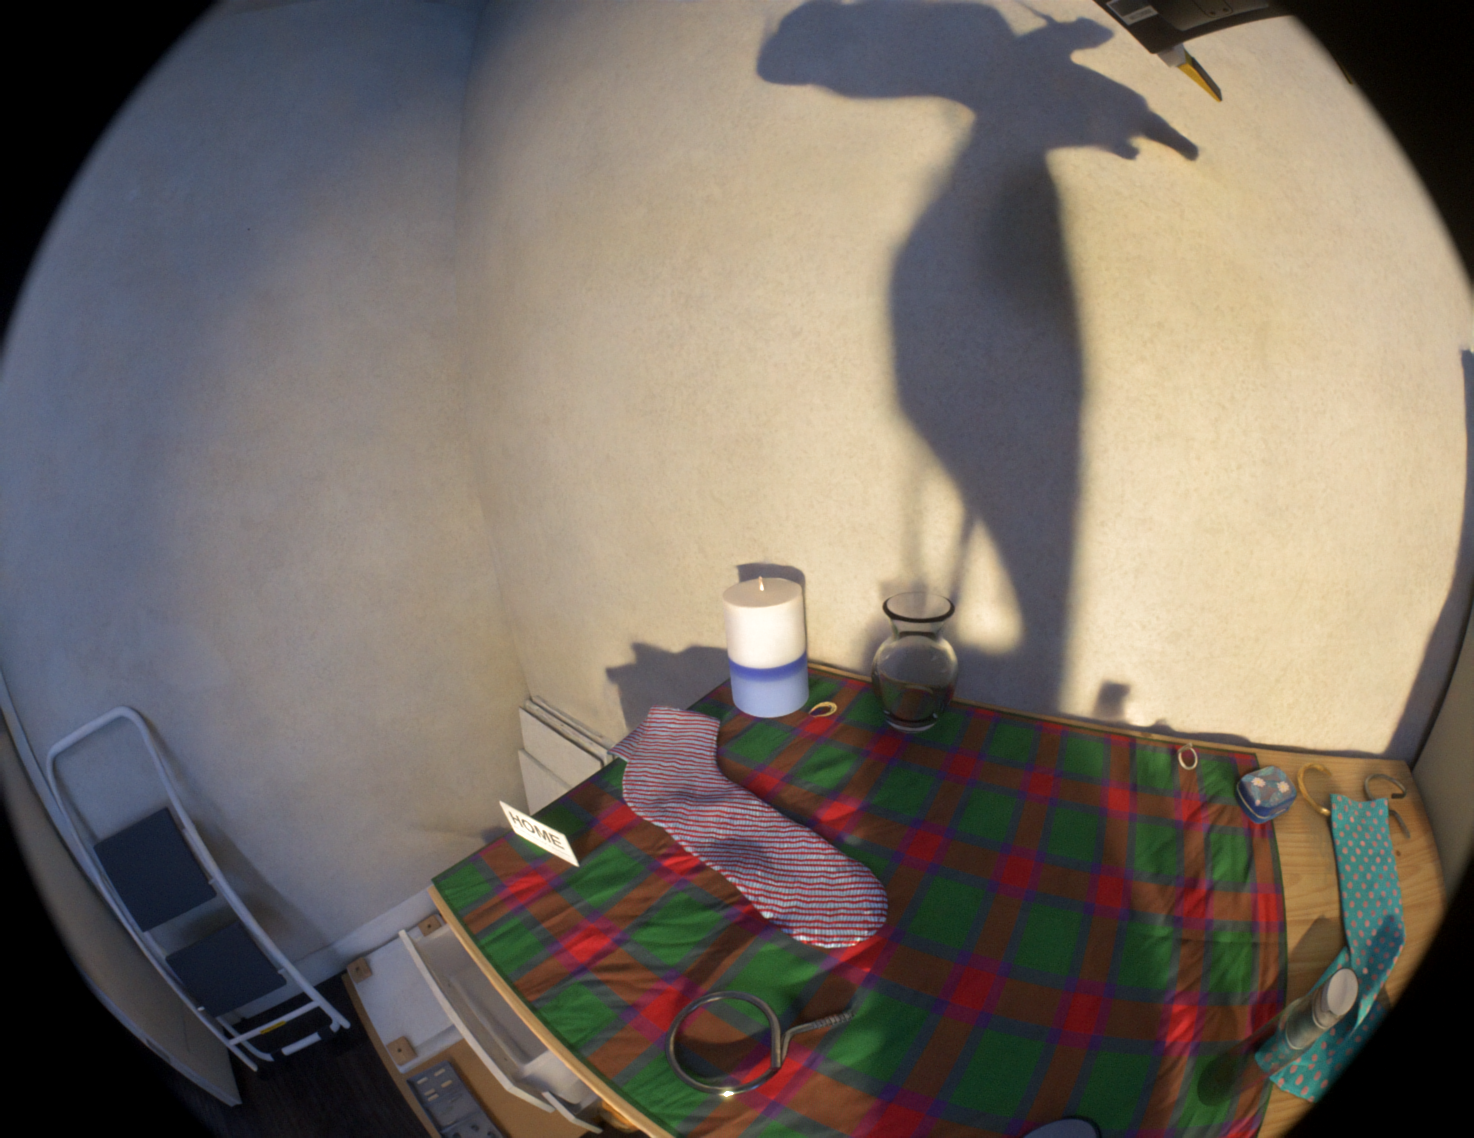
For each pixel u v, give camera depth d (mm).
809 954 211
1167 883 181
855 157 331
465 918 227
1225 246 176
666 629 696
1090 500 324
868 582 476
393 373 767
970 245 311
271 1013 371
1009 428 349
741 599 424
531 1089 349
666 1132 110
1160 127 160
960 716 404
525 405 757
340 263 598
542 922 233
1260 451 216
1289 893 113
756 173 390
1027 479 352
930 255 334
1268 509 222
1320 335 142
